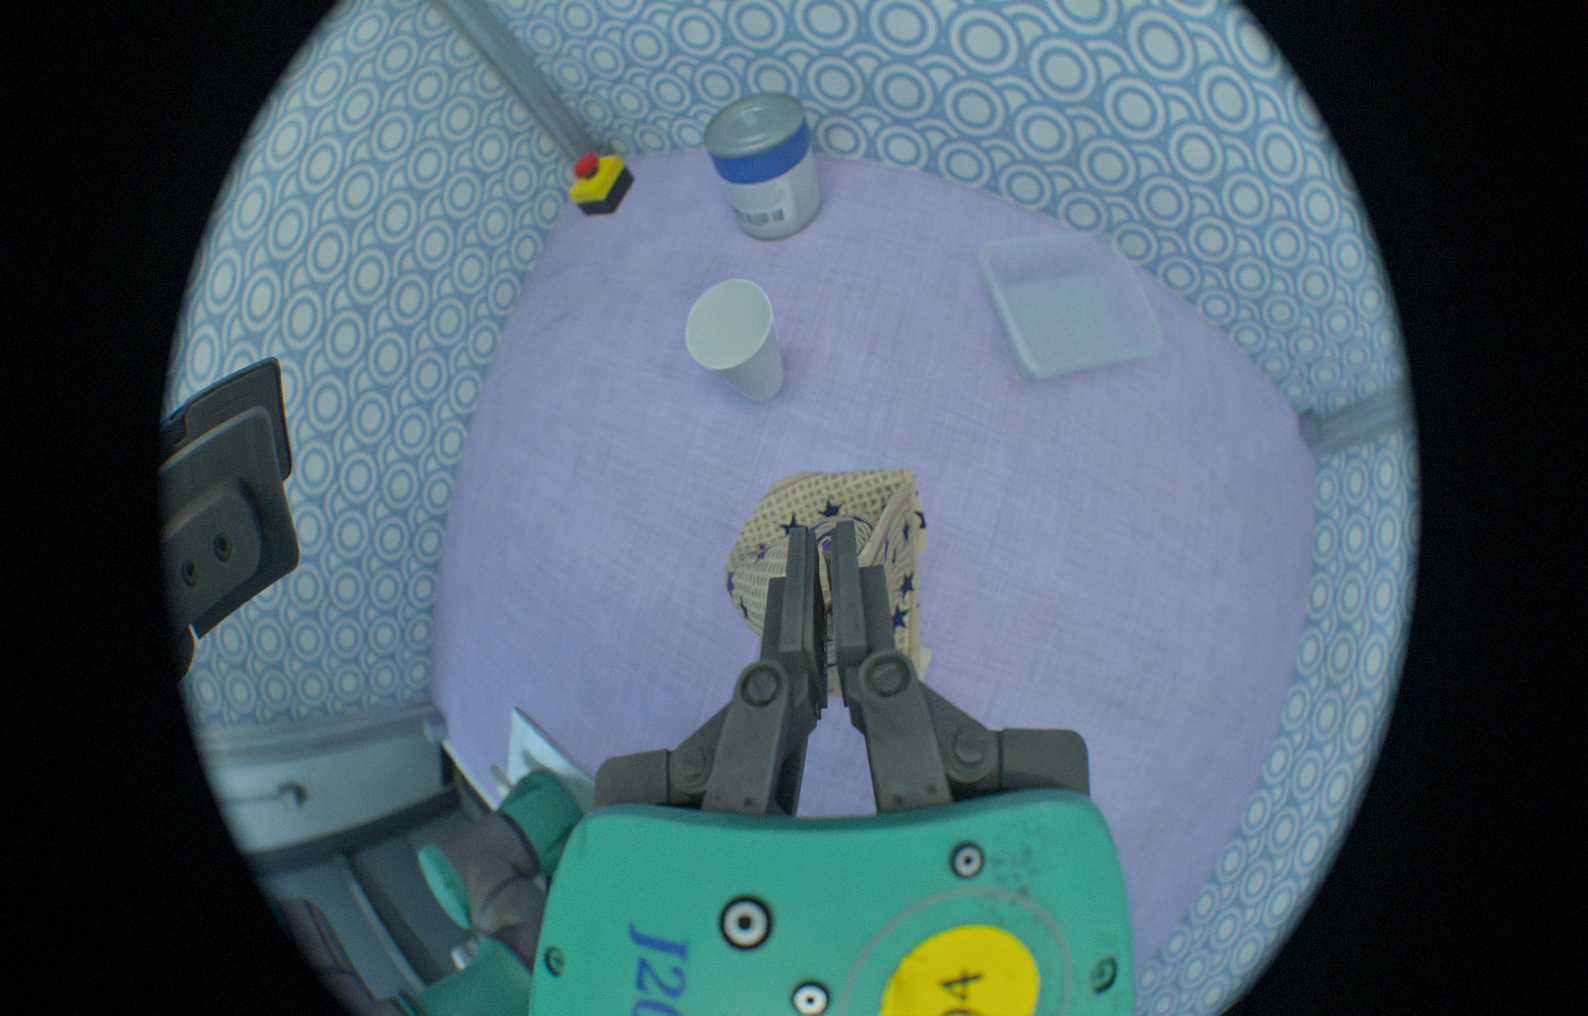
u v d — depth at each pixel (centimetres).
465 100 22.2
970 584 30.4
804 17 20.7
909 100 26.8
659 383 38.7
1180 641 24.2
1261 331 18.7
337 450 24.5
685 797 6.6
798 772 7.9
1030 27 13.3
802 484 33.2
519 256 44.4
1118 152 18.8
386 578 35.3
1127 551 27.1
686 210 41.3
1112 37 9.1
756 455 35.5
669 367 38.7
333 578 25.5
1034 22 12.6
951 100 24.7
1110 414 28.7
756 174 28.9
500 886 18.9
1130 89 12.2
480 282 39.7
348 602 28.2
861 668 7.4
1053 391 30.3
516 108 30.1
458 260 34.6
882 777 5.6
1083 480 28.9
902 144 32.8
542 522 40.4
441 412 40.6
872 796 29.8
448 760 138.1
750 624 27.2
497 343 46.8
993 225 33.0
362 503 29.8
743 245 38.7
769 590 10.3
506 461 43.1
